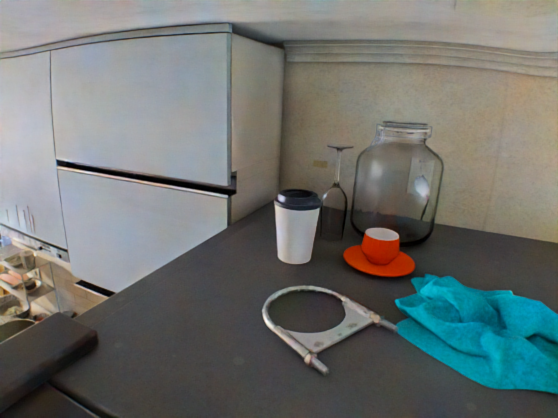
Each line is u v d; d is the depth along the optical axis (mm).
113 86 948
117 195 1043
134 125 950
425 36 809
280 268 671
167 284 601
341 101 1041
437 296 522
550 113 821
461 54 860
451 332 459
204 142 873
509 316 472
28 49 1077
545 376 375
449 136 947
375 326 511
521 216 915
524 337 439
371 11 614
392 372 422
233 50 810
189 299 560
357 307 534
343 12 639
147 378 397
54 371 374
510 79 846
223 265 674
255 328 497
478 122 909
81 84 997
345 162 1081
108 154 1017
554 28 557
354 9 610
